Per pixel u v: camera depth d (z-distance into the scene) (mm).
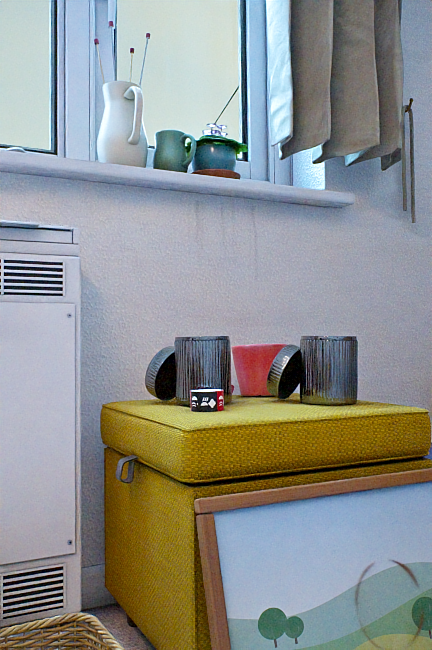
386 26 1390
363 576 800
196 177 1262
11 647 809
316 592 765
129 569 1003
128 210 1258
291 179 1599
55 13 1367
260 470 828
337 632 760
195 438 787
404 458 943
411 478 871
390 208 1567
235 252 1364
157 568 890
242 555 740
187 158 1289
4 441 968
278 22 1290
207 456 791
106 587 1118
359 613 781
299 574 764
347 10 1376
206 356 994
